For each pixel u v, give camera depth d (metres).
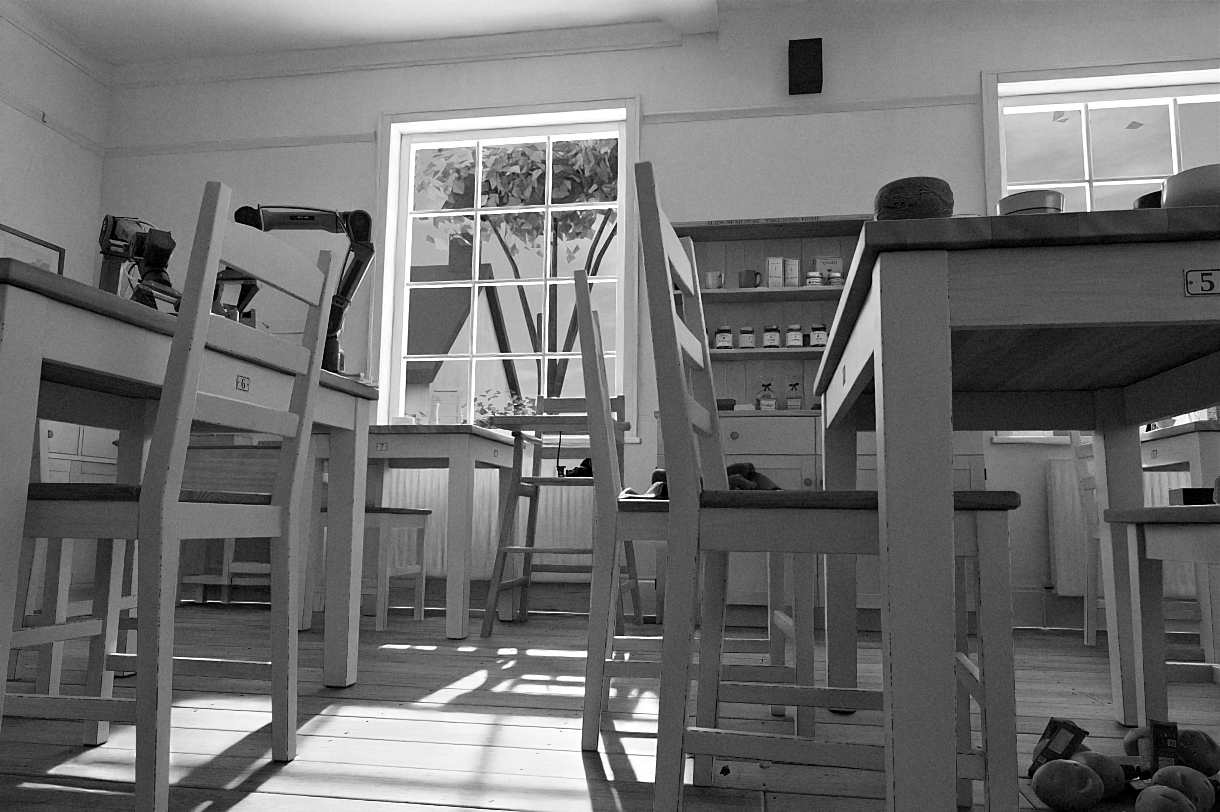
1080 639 3.378
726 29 4.288
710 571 1.452
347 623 2.204
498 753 1.605
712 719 1.423
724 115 4.260
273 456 4.077
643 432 4.142
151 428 2.381
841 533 1.080
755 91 4.261
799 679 1.601
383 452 3.258
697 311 1.514
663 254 1.191
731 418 3.720
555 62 4.458
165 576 1.250
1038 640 3.331
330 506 2.245
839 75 4.201
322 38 4.503
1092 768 1.369
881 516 1.006
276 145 4.660
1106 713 2.029
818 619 3.605
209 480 4.116
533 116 4.443
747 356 3.990
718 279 4.012
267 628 3.357
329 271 1.633
